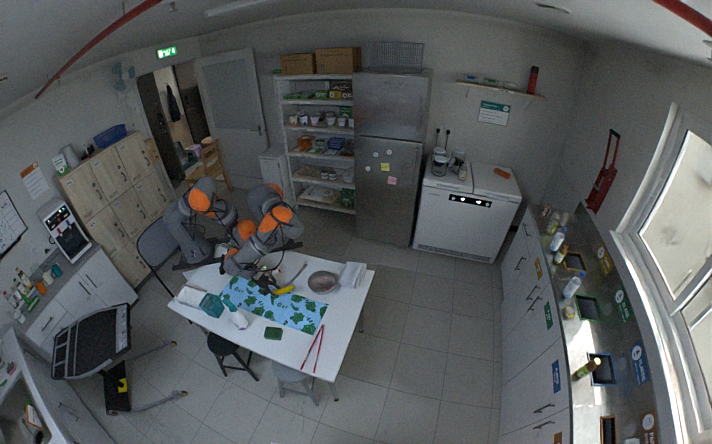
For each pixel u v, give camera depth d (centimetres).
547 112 209.1
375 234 285.3
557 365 103.5
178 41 242.5
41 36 34.7
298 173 318.2
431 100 245.8
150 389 157.4
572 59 168.7
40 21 26.4
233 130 331.1
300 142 306.2
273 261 176.1
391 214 261.8
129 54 189.5
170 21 118.5
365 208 267.7
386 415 156.4
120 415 132.3
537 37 171.5
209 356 188.6
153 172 233.7
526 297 168.6
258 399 164.3
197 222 332.4
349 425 151.6
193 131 512.2
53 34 40.1
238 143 344.3
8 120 87.4
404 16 201.7
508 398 144.2
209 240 188.3
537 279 157.4
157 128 367.4
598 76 145.1
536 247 169.7
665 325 69.5
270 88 290.8
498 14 157.6
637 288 92.2
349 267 166.2
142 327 202.8
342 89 253.5
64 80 131.0
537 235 169.5
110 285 186.2
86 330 121.1
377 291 243.4
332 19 221.9
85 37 66.5
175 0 49.1
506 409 140.3
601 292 121.4
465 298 231.7
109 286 185.1
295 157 328.8
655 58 73.1
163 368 174.3
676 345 57.3
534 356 131.4
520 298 179.1
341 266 172.0
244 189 395.3
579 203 178.2
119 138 194.2
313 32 235.4
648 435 46.3
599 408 71.3
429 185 229.2
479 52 201.1
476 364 180.8
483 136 249.5
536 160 242.1
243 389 169.4
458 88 229.2
